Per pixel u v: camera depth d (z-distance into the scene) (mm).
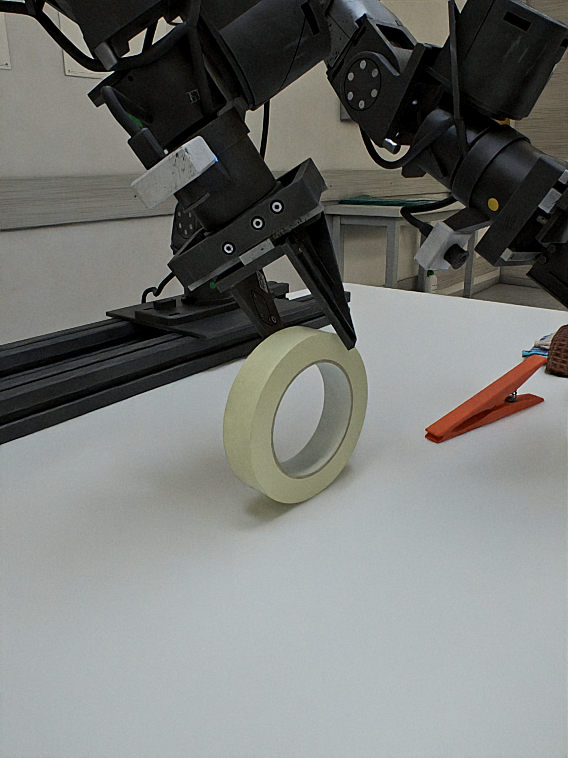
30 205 1760
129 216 2040
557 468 419
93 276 2005
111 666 256
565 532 345
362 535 347
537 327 793
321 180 369
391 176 3301
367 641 268
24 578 313
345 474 418
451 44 371
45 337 634
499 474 413
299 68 333
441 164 407
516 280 4934
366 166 3124
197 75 304
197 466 433
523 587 300
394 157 3319
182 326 645
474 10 360
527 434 474
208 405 545
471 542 338
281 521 363
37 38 1679
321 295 347
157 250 2190
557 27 338
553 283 389
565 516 361
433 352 691
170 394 574
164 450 458
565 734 219
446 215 3098
